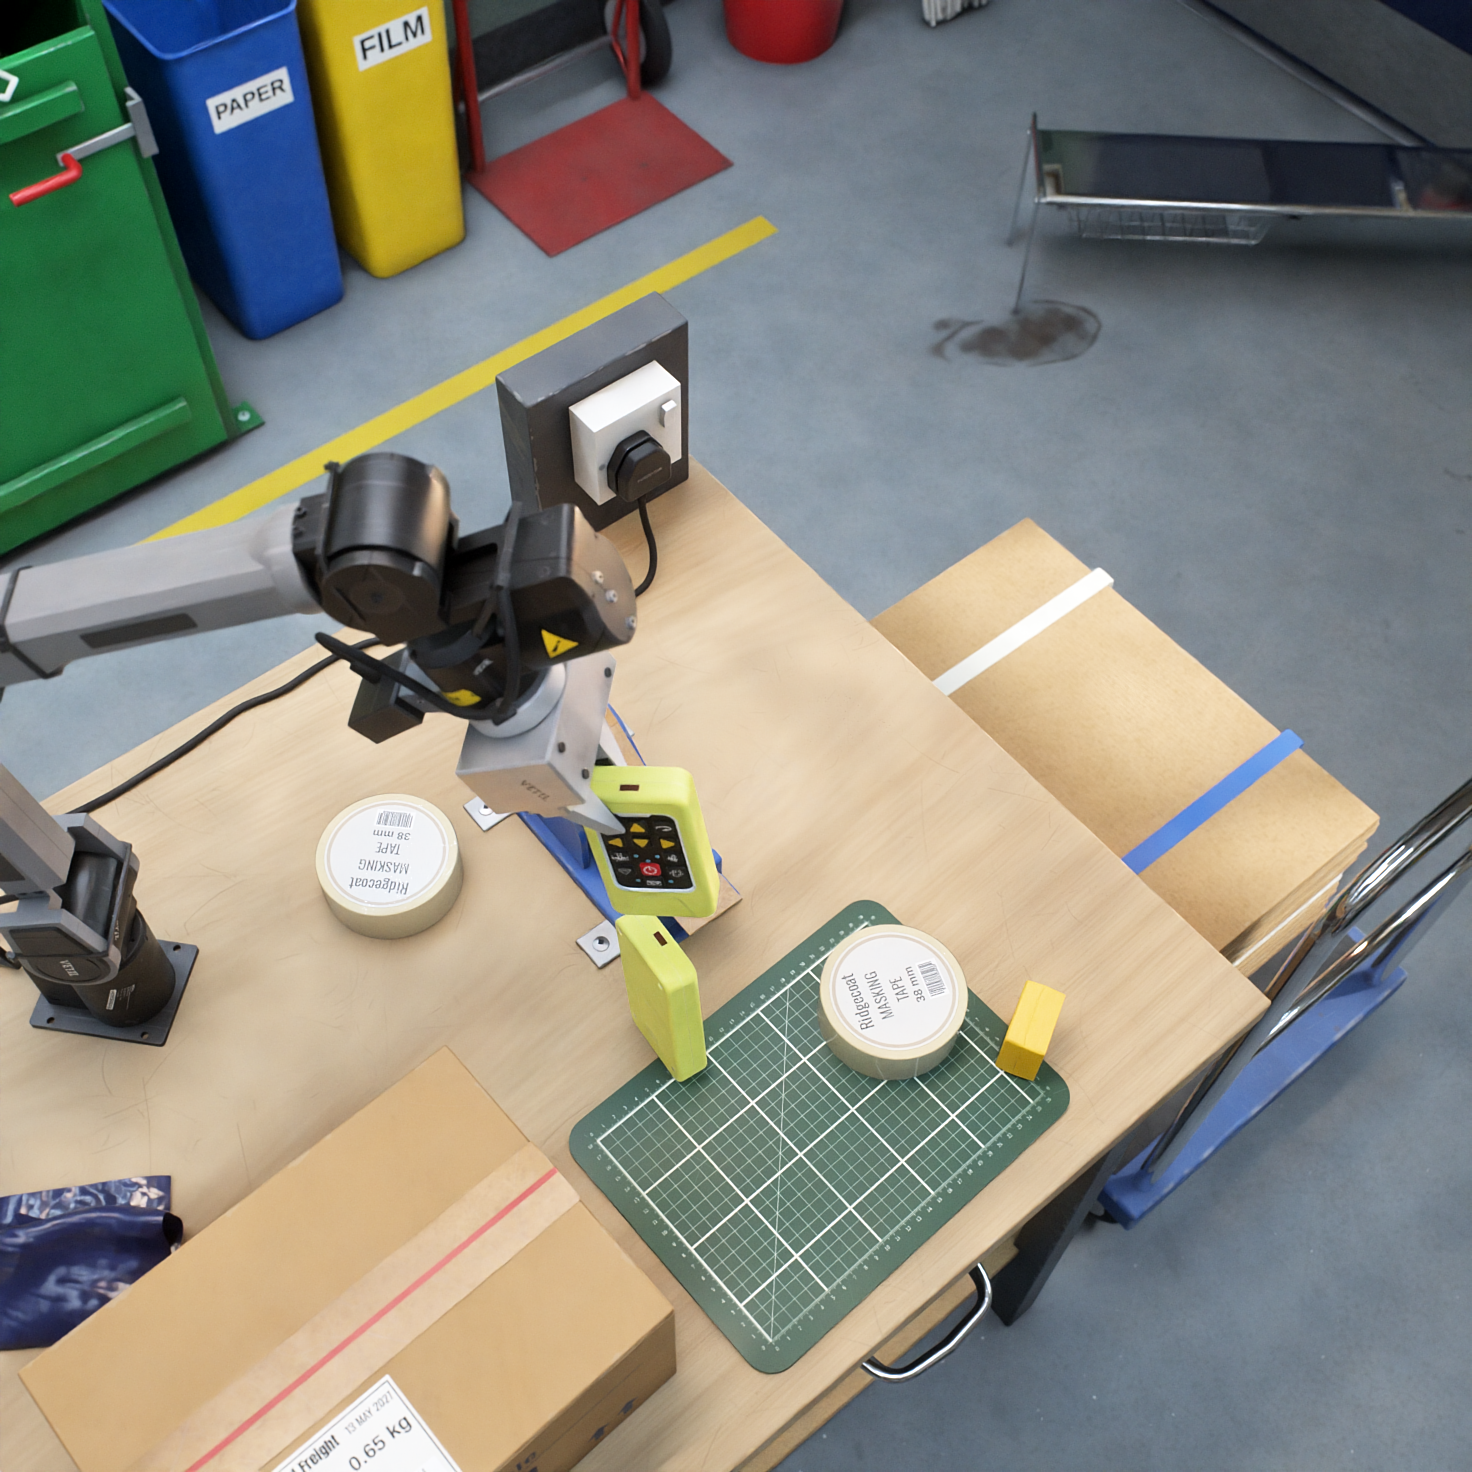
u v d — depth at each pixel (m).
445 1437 0.935
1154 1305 1.979
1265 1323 1.970
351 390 2.768
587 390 1.345
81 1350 0.957
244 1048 1.218
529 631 0.846
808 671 1.412
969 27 3.344
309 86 2.656
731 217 3.020
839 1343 1.112
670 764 1.359
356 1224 0.999
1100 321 2.891
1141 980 1.261
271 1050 1.218
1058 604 2.029
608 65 3.256
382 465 0.814
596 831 1.019
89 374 2.408
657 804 0.986
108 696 2.426
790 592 1.458
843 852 1.317
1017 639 1.999
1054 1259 1.784
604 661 0.960
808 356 2.831
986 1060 1.221
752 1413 1.087
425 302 2.885
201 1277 0.981
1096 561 2.598
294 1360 0.956
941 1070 1.216
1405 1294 1.992
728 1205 1.159
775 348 2.840
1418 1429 1.909
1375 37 3.120
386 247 2.859
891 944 1.227
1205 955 1.274
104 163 2.199
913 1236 1.149
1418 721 2.445
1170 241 3.007
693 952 1.267
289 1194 1.009
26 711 2.409
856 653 1.423
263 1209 1.003
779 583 1.463
